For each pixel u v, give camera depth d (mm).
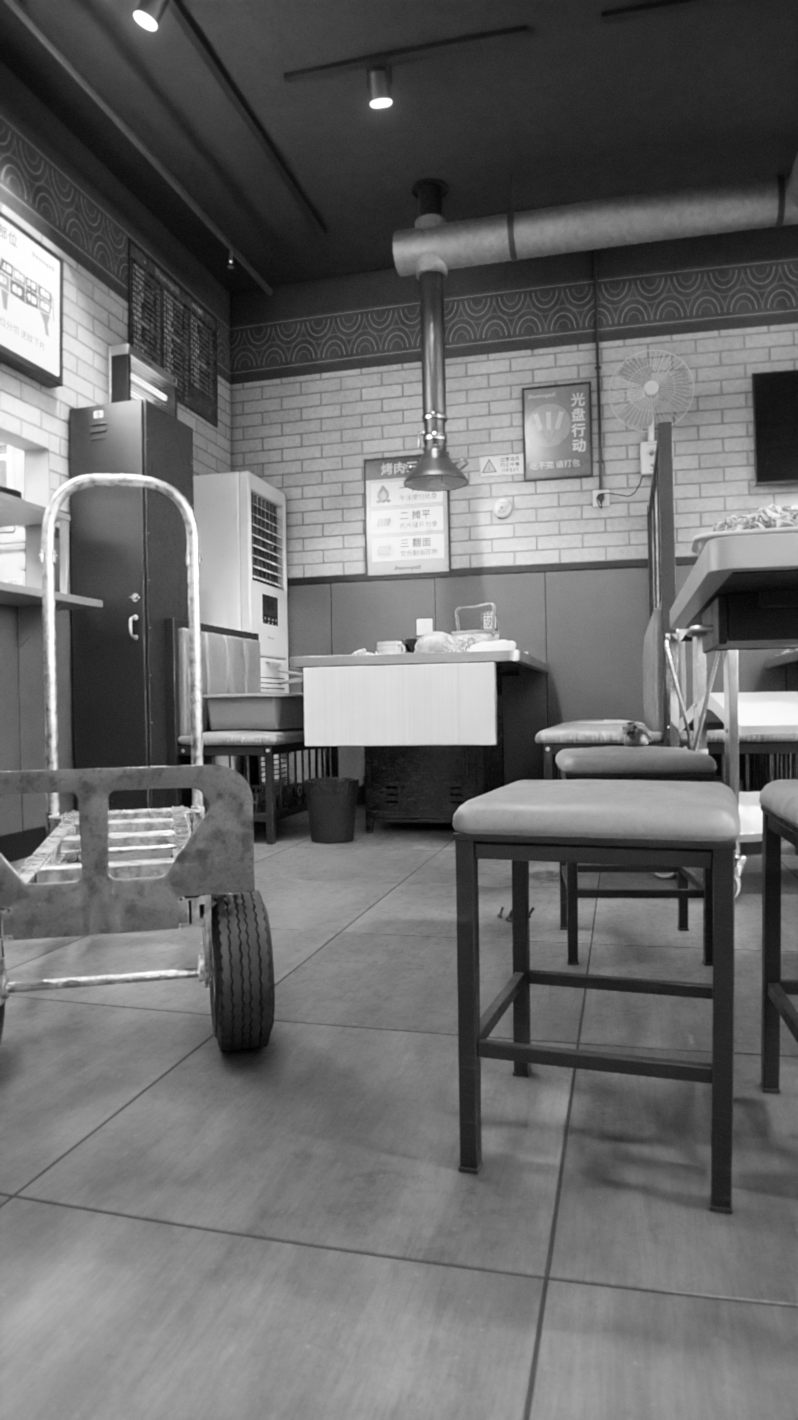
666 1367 687
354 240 4480
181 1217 919
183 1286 803
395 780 3736
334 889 2619
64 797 3490
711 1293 777
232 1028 1299
